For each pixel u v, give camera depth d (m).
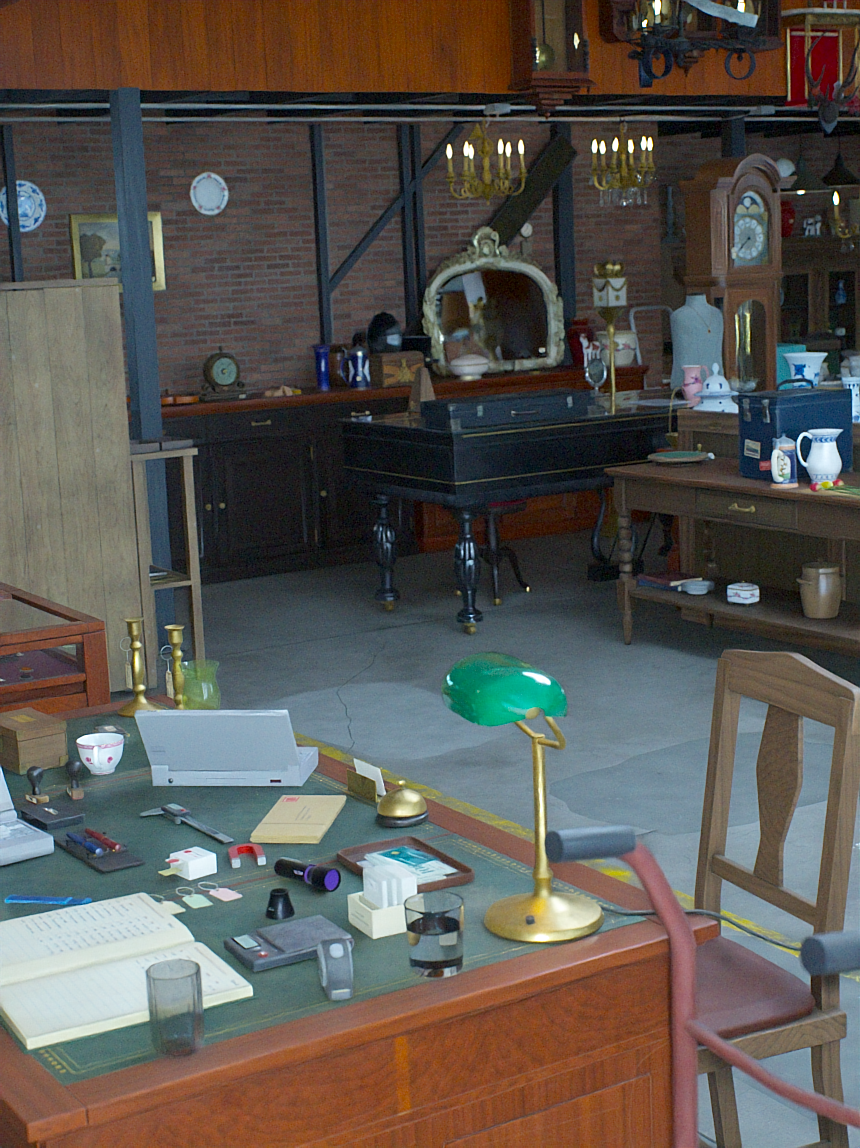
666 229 13.709
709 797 3.368
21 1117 2.062
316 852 2.931
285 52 8.118
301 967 2.460
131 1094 2.108
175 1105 2.173
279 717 3.199
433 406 8.089
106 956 2.492
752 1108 3.664
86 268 9.887
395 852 2.879
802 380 7.296
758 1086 3.756
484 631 8.328
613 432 8.414
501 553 9.073
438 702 7.056
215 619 8.876
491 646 8.008
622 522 7.820
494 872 2.801
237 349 10.432
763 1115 3.633
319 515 10.161
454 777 6.048
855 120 12.435
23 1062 2.203
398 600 9.156
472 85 8.647
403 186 10.812
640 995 2.539
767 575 7.903
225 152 10.246
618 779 5.943
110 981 2.397
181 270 10.191
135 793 3.301
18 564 7.102
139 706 3.867
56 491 7.147
